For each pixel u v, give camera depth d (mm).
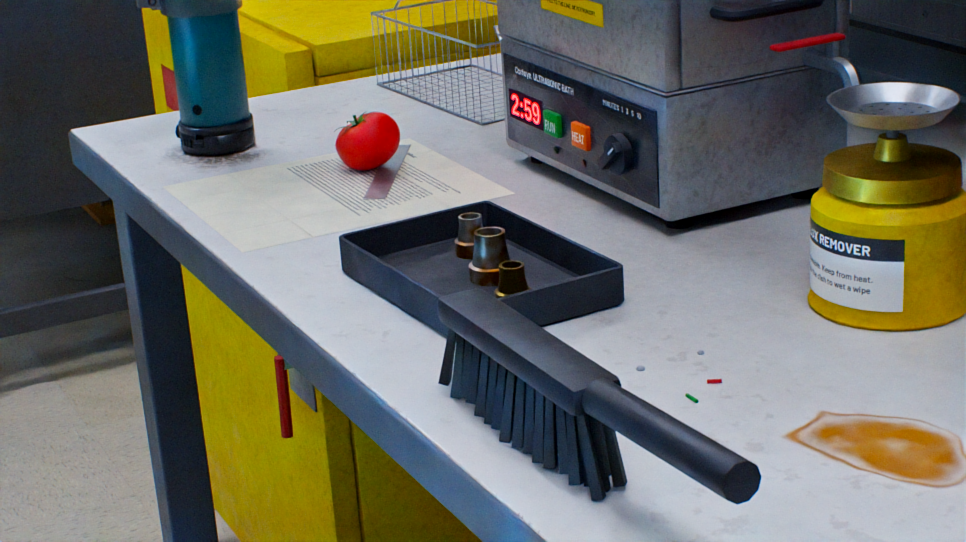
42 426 3104
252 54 1969
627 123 1312
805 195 1365
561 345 950
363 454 2063
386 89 1790
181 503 1824
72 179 3224
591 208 1378
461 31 1956
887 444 955
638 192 1320
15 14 3087
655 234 1309
